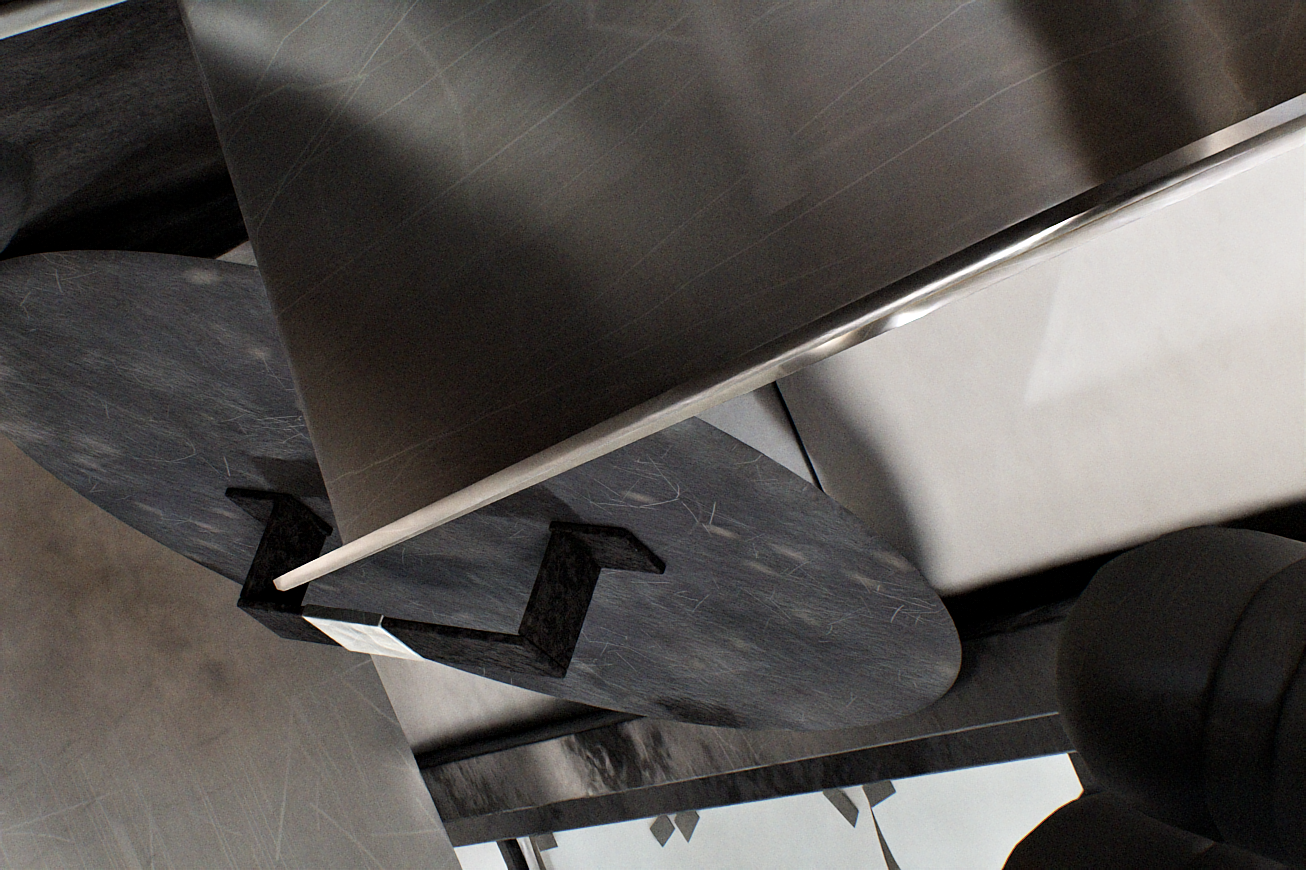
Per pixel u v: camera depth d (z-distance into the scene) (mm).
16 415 1045
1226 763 160
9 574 1330
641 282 398
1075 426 943
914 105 327
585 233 410
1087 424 936
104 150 811
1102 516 947
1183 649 162
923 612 908
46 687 1326
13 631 1325
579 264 414
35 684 1324
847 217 346
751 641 1002
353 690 1389
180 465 1034
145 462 1046
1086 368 926
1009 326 955
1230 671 159
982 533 1014
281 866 1354
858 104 337
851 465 1075
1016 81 309
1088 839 185
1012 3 307
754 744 1148
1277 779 158
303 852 1360
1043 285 930
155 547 1363
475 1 421
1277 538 168
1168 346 885
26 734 1317
